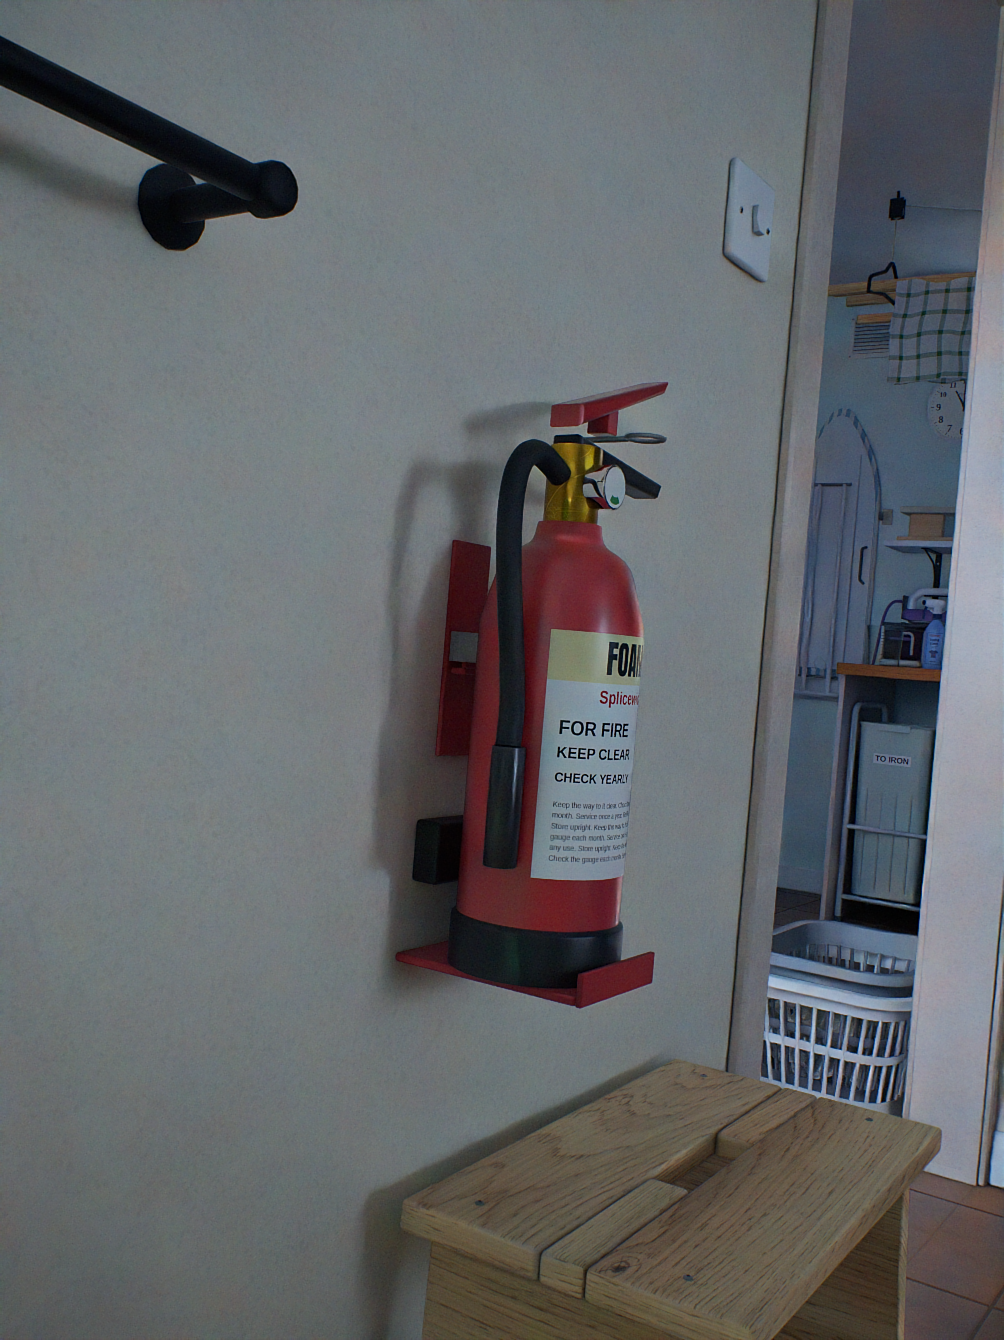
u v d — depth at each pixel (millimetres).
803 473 1277
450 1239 773
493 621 778
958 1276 1858
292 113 686
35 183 562
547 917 758
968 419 2260
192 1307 693
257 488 686
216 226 648
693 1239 770
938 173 3904
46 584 582
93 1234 633
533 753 758
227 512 669
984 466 2237
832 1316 1010
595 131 937
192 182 626
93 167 586
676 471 1084
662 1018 1143
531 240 880
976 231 4367
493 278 847
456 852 828
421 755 823
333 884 762
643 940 1101
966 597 2246
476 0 809
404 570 794
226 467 666
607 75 945
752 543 1225
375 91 738
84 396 591
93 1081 626
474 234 826
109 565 610
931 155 3777
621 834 784
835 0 1251
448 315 810
